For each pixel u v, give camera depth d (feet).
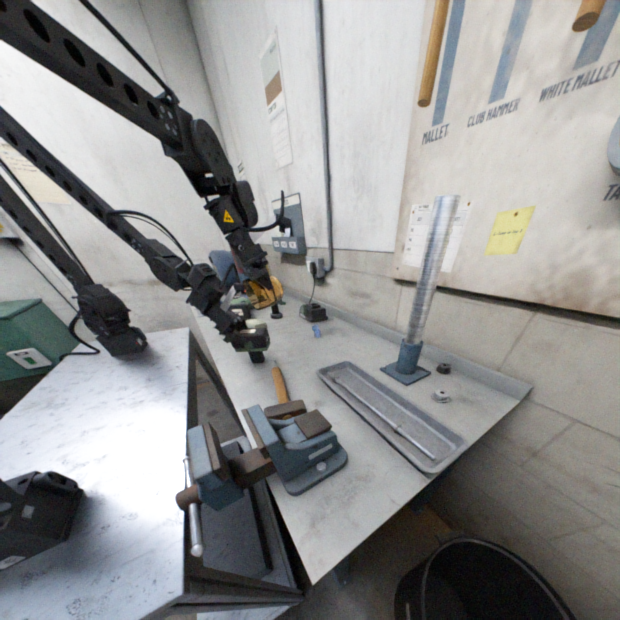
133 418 1.449
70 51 0.741
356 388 1.891
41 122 3.317
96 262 4.427
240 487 1.017
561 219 1.194
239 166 4.365
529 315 1.536
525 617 1.892
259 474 1.038
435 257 1.369
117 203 4.160
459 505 3.134
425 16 1.290
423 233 1.860
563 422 1.637
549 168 1.153
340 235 2.805
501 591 2.137
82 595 0.729
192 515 0.868
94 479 1.081
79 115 3.457
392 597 2.909
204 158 1.119
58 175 1.291
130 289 4.940
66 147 3.547
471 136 1.353
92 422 1.415
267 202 4.059
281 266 4.785
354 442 1.402
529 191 1.249
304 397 1.797
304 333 3.007
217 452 0.811
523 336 1.619
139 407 1.543
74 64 0.707
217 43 3.217
